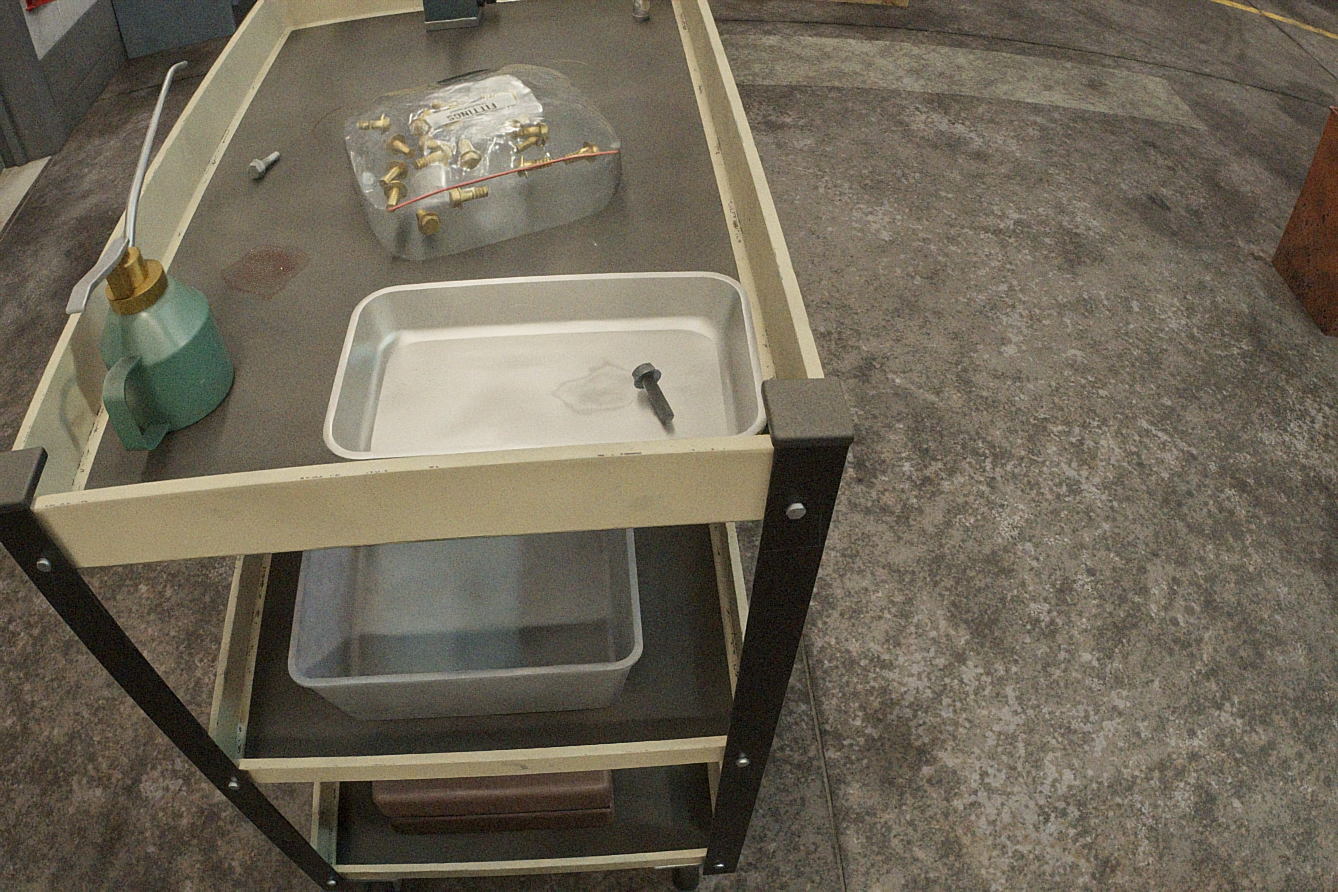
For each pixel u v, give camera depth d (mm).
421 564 920
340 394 529
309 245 676
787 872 1228
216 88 750
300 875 1200
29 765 1257
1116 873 1220
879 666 1403
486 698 792
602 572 920
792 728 1345
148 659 1373
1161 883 1208
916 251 1965
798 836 1256
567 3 939
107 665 590
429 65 849
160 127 2336
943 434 1663
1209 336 1874
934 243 1986
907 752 1326
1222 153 2401
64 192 2168
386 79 835
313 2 912
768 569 565
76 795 1237
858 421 1673
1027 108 2412
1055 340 1824
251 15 822
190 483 461
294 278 653
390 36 898
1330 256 1830
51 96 2217
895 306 1855
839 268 1916
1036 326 1845
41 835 1196
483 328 602
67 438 533
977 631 1439
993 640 1430
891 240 1983
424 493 492
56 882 1158
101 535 488
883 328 1815
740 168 662
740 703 710
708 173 729
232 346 612
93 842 1199
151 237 648
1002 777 1305
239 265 665
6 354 1786
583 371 584
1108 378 1770
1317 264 1888
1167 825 1258
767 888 1216
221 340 569
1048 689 1384
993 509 1572
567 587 910
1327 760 1308
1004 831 1259
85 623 545
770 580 575
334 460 554
